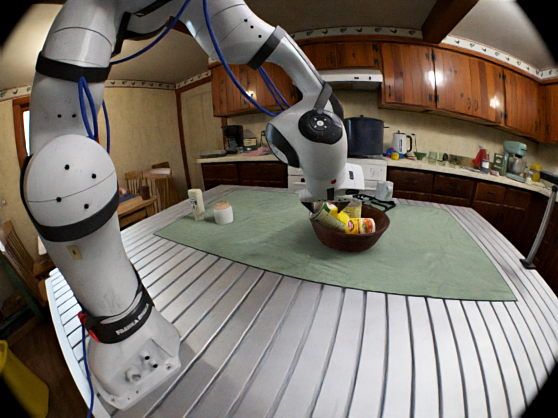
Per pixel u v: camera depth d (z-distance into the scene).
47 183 0.078
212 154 1.833
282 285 0.455
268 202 1.029
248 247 0.626
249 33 0.216
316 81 0.311
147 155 2.172
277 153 0.369
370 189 1.216
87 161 0.108
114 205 0.149
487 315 0.227
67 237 0.103
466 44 0.683
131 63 1.274
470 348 0.186
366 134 1.139
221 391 0.214
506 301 0.226
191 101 2.351
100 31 0.103
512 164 0.827
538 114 0.498
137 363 0.196
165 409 0.167
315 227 0.574
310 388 0.218
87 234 0.121
